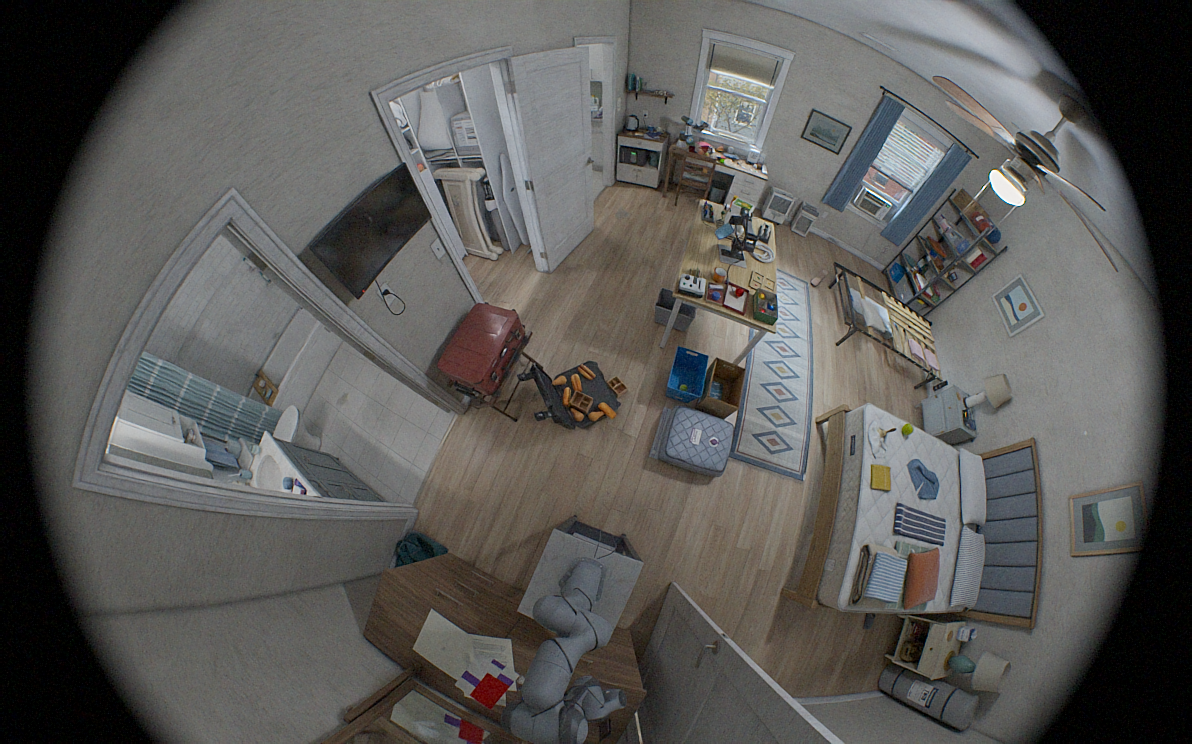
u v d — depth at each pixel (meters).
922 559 0.939
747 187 2.731
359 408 2.250
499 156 1.991
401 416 2.217
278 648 0.426
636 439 2.126
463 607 1.066
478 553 1.792
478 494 1.969
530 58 1.009
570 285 2.726
